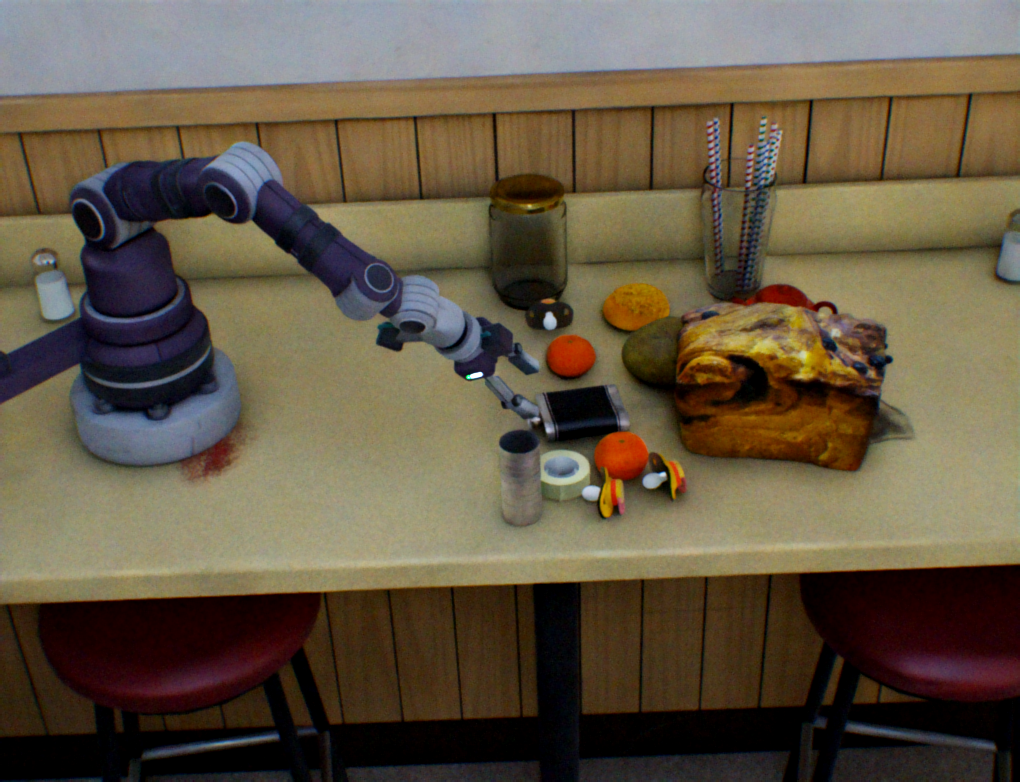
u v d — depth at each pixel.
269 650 1.651
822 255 1.787
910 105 1.702
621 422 1.486
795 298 1.612
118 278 1.408
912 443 1.472
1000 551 1.359
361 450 1.496
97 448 1.491
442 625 2.158
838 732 1.730
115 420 1.474
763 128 1.640
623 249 1.780
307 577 1.361
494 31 1.649
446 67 1.673
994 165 1.748
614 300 1.663
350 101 1.671
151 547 1.383
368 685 2.226
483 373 1.366
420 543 1.374
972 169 1.751
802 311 1.413
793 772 2.146
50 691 2.221
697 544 1.359
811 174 1.750
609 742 2.314
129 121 1.680
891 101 1.701
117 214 1.372
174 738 2.291
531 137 1.716
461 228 1.759
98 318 1.436
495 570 1.361
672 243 1.776
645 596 2.133
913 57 1.676
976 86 1.674
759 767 2.301
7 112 1.671
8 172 1.730
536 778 2.299
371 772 2.321
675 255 1.786
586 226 1.761
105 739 1.703
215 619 1.674
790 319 1.409
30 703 2.235
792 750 2.123
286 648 1.665
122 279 1.409
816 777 1.772
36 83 1.675
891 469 1.439
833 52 1.671
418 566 1.356
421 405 1.558
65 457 1.505
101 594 1.369
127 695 1.610
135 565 1.363
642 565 1.361
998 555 1.362
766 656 2.207
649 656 2.202
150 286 1.425
